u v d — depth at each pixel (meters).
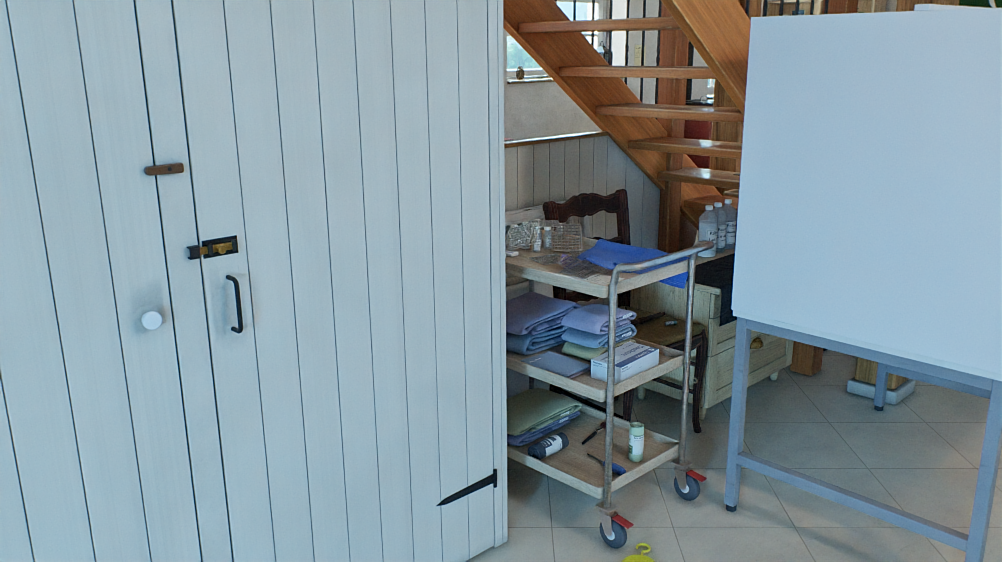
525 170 3.706
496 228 2.413
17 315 1.575
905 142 2.212
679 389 3.483
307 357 2.044
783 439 3.398
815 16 2.320
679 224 4.532
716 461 3.224
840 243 2.392
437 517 2.466
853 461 3.215
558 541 2.712
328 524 2.186
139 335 1.744
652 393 3.859
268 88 1.841
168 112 1.699
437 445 2.410
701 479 2.881
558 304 3.046
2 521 1.625
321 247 2.013
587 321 2.837
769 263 2.567
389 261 2.164
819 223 2.426
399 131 2.109
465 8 2.183
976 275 2.149
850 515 2.847
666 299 3.537
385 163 2.097
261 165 1.864
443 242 2.281
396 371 2.250
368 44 1.998
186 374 1.832
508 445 2.995
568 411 3.138
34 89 1.524
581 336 2.871
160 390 1.798
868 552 2.640
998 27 2.008
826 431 3.465
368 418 2.213
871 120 2.264
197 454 1.887
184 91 1.714
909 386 3.786
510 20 3.440
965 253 2.158
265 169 1.872
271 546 2.074
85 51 1.571
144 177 1.690
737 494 2.867
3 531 1.630
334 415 2.134
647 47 7.873
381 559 2.341
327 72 1.935
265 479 2.025
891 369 3.575
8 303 1.560
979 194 2.107
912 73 2.167
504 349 2.533
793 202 2.472
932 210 2.195
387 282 2.172
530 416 3.062
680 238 4.905
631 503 2.933
